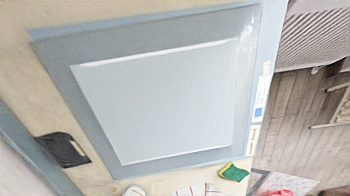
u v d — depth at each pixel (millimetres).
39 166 308
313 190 1842
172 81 267
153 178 436
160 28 230
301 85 1023
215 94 291
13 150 298
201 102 297
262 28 247
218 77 273
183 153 367
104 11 221
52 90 272
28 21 217
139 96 275
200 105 300
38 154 315
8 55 236
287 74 966
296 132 1262
